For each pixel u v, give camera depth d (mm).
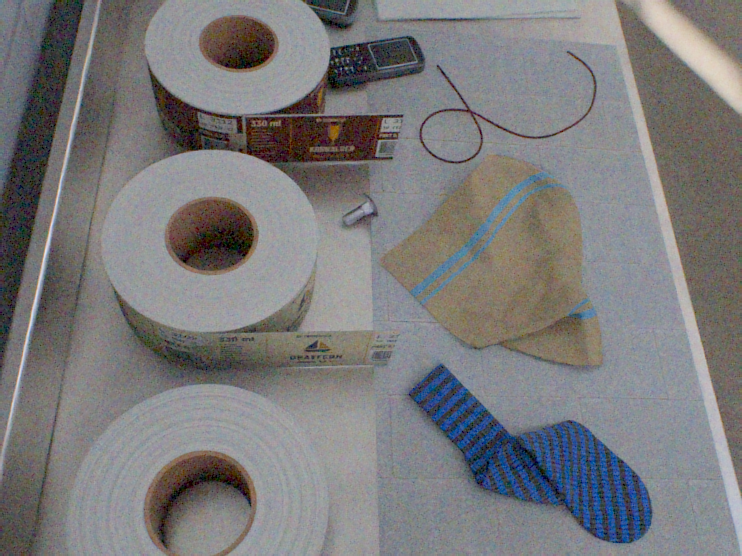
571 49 957
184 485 628
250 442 581
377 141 800
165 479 575
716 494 696
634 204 848
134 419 579
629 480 685
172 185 685
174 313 625
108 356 688
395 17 942
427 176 831
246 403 596
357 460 670
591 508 670
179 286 637
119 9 841
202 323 624
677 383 746
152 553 535
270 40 802
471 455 672
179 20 784
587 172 862
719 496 695
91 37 738
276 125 756
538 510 668
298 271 658
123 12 861
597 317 739
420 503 658
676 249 827
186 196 681
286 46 785
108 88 803
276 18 802
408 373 715
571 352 732
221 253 754
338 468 665
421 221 801
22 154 767
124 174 784
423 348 730
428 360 725
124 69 852
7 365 571
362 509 650
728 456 717
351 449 675
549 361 740
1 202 715
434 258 778
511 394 718
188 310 628
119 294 628
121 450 566
